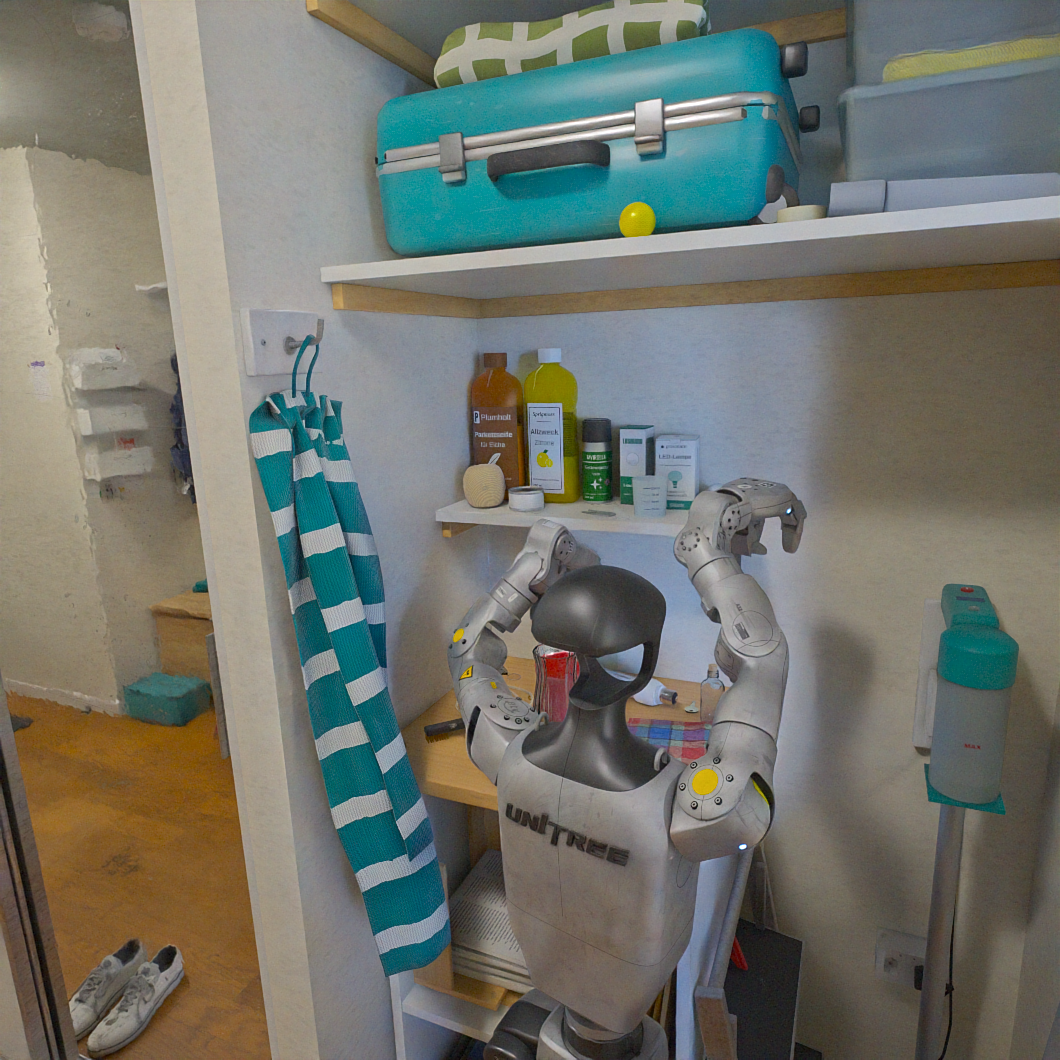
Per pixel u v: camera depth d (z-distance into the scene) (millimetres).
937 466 1188
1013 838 1264
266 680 999
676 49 851
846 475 1244
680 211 888
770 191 859
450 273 977
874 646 1286
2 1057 1591
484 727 862
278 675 998
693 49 843
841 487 1251
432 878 1052
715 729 758
